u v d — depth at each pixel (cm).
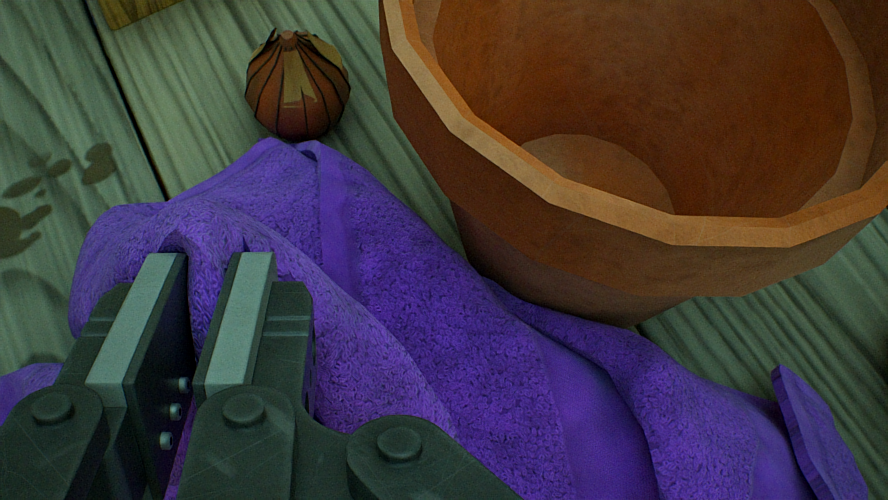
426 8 17.8
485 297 20.5
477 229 18.9
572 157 26.4
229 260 12.0
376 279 20.7
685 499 17.0
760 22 20.2
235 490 7.7
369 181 23.2
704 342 24.2
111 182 26.2
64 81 28.2
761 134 21.0
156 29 29.4
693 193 24.5
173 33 29.3
